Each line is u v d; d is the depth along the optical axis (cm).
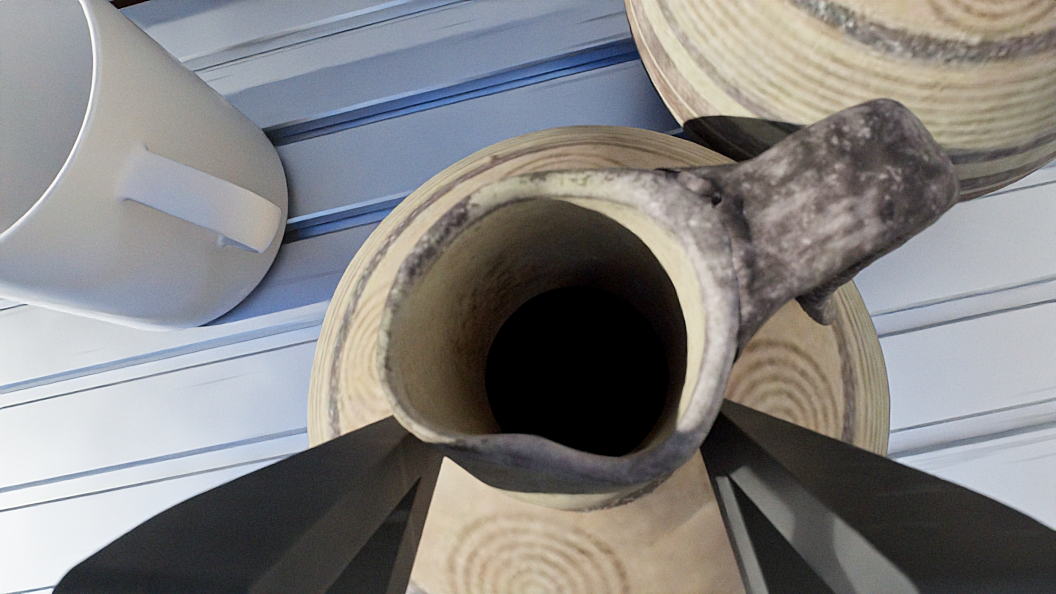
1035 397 29.0
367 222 35.2
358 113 35.5
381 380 10.7
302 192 34.6
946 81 19.5
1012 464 28.7
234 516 8.8
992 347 29.5
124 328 34.7
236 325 34.0
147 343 34.4
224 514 8.8
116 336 34.7
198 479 33.0
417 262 10.8
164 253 27.0
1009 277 29.9
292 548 8.1
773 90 21.4
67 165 21.4
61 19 27.7
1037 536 7.5
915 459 29.2
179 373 33.9
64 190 21.6
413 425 10.7
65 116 32.7
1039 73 19.4
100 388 34.3
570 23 34.2
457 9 35.1
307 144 35.0
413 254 10.8
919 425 29.5
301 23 36.1
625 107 33.2
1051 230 30.0
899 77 19.7
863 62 19.7
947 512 8.2
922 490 8.9
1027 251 29.9
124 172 23.3
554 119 33.5
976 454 29.0
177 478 33.1
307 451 11.1
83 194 22.3
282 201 33.4
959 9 18.4
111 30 22.9
